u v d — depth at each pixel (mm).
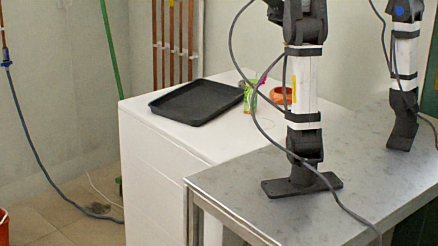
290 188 1301
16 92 2570
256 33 2331
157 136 1698
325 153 1486
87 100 2905
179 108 1793
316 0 1213
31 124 2689
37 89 2653
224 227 1552
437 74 1803
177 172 1660
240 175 1371
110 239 2519
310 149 1276
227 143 1585
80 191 2884
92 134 3003
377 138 1576
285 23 1240
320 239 1138
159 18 2753
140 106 1810
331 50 2088
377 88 1993
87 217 2672
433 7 1747
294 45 1226
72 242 2486
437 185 1362
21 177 2740
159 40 2804
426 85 1848
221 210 1262
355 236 1151
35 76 2621
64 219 2648
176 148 1629
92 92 2913
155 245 1907
